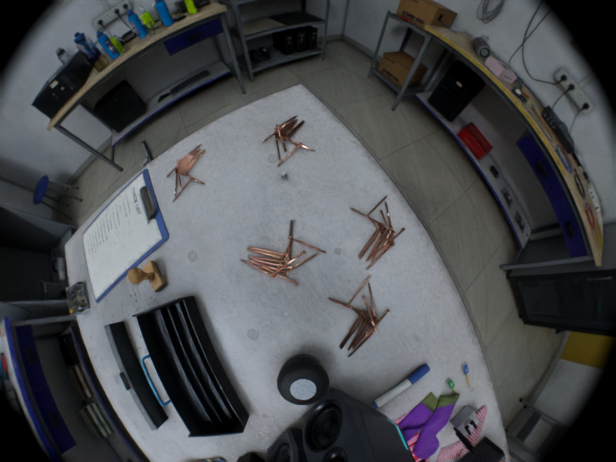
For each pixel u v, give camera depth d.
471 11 0.471
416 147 1.258
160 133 1.334
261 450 0.225
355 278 0.310
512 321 0.903
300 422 0.245
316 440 0.181
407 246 0.321
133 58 0.614
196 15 0.609
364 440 0.137
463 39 0.576
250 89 1.420
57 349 0.659
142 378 0.256
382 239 0.318
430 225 1.109
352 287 0.307
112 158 1.132
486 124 0.980
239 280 0.311
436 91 1.033
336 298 0.303
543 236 0.830
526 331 0.861
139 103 1.098
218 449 0.221
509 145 0.876
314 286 0.308
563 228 0.449
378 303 0.299
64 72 0.366
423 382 0.256
